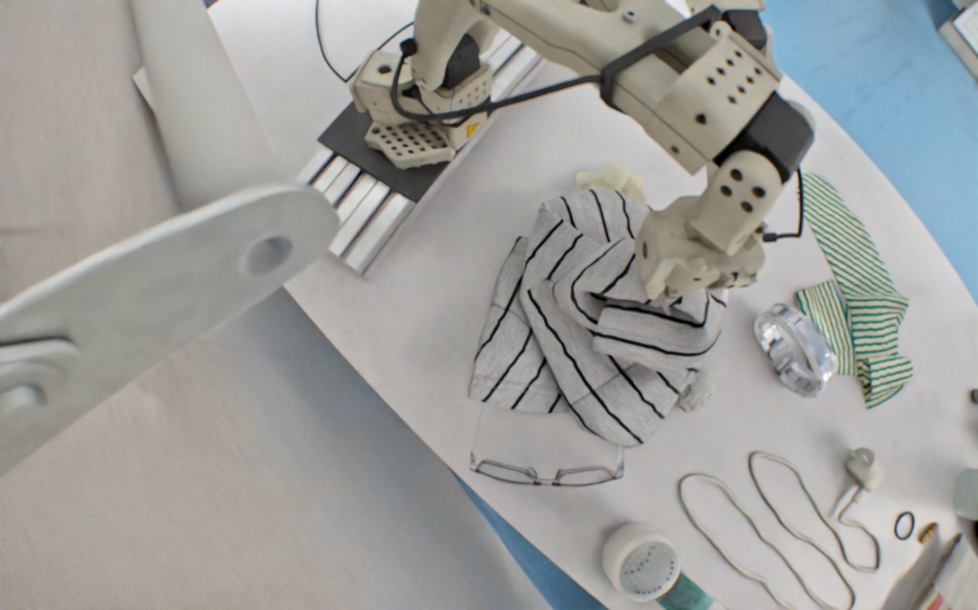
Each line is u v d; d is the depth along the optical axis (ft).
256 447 1.160
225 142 0.289
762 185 0.388
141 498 0.625
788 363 1.203
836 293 1.269
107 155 1.098
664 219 0.653
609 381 1.090
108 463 0.593
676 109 0.411
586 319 1.036
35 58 0.789
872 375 1.158
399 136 1.170
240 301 0.348
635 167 1.374
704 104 0.386
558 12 0.432
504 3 0.458
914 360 1.219
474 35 0.804
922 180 4.518
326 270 1.309
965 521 1.055
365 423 2.341
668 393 1.047
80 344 0.228
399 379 1.239
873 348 1.203
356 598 1.085
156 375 0.891
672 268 0.654
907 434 1.160
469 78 0.888
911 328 1.246
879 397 1.188
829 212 1.334
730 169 0.411
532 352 1.183
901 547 1.064
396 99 0.592
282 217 0.290
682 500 1.141
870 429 1.173
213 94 0.304
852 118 4.704
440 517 2.445
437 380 1.238
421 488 2.505
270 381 1.534
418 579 1.560
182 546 0.648
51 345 0.194
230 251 0.280
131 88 1.506
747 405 1.208
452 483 3.380
